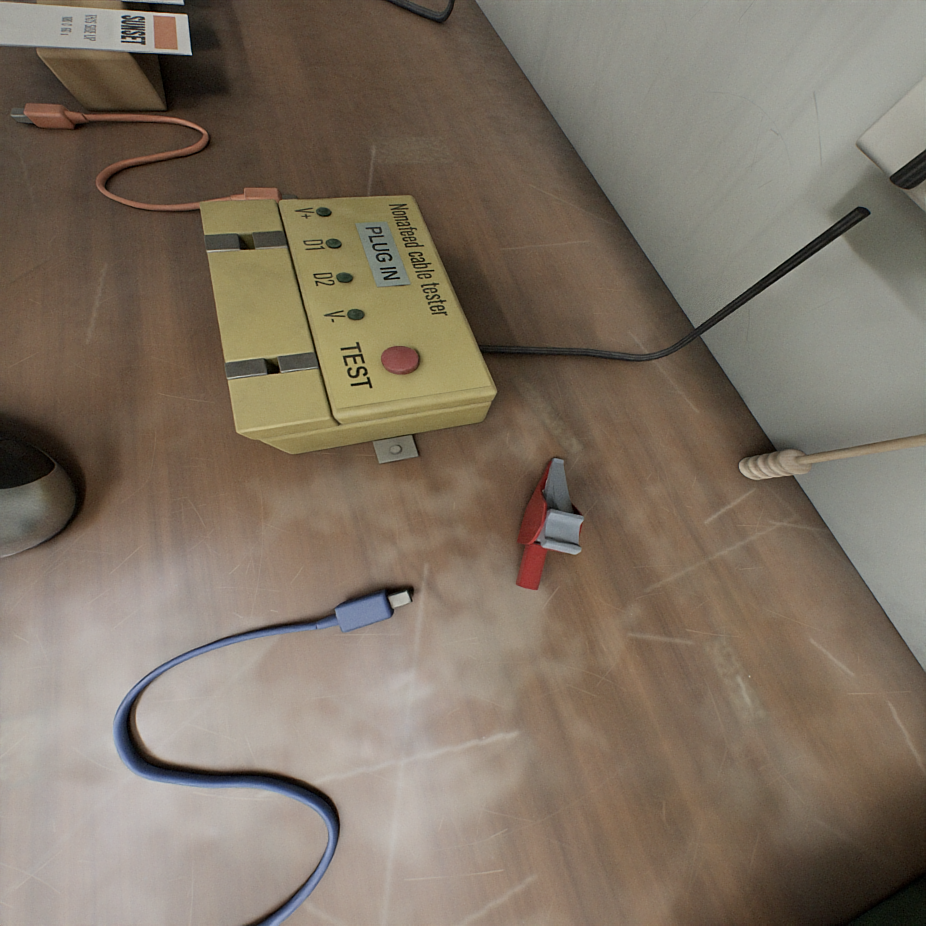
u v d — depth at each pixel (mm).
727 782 136
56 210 192
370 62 280
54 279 177
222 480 153
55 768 115
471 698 136
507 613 148
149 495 147
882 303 136
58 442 150
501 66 302
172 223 199
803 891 127
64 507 136
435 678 136
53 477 137
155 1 222
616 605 155
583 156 265
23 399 155
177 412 161
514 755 131
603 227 243
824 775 141
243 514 149
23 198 193
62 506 135
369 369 131
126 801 114
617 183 242
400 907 113
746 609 161
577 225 241
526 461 174
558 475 159
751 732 143
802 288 159
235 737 123
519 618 148
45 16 203
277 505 152
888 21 114
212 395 166
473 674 138
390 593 145
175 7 274
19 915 103
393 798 122
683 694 145
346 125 248
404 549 152
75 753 116
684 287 217
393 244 154
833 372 158
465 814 123
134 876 108
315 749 124
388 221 159
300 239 149
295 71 264
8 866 106
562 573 157
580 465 177
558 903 118
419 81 279
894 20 113
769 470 172
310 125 244
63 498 136
